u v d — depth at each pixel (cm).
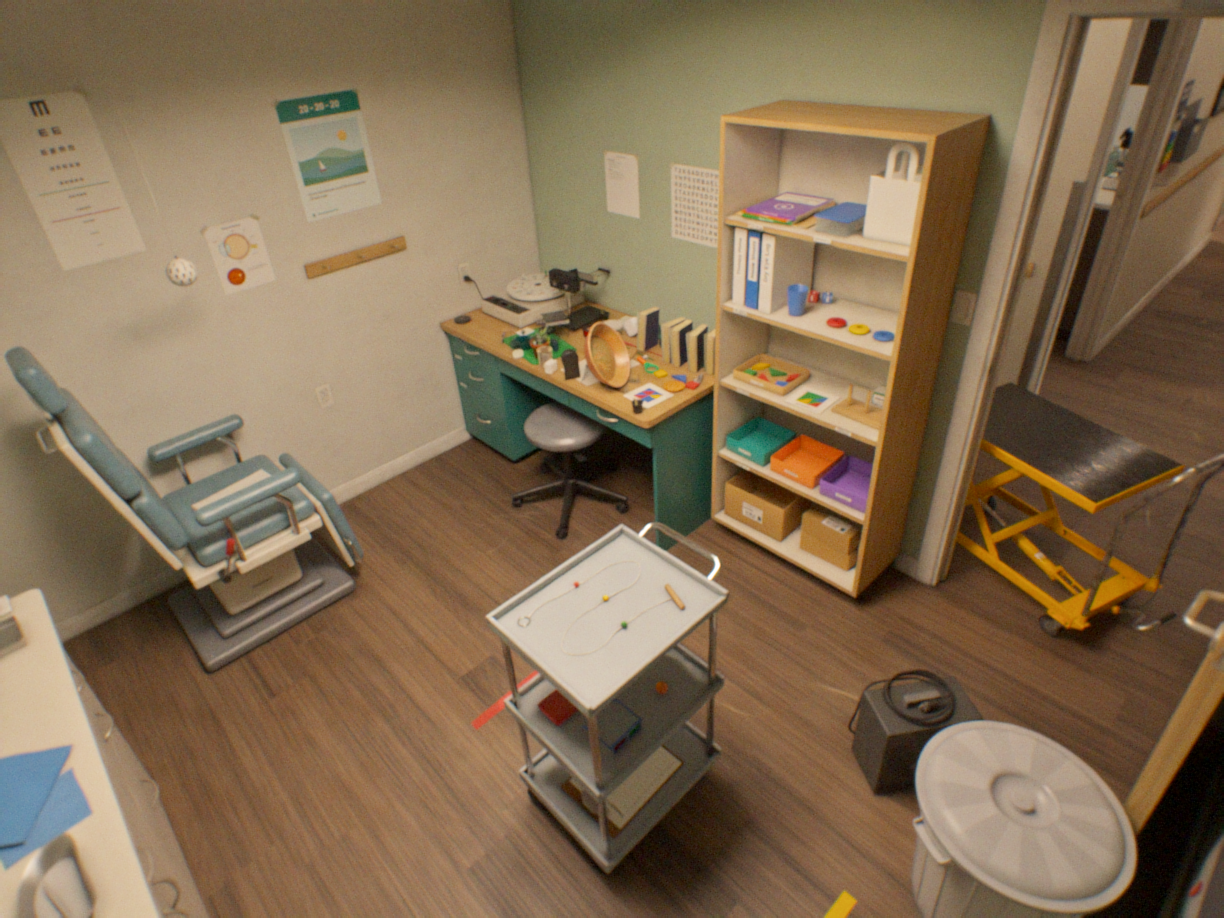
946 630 277.7
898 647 272.3
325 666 282.4
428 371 382.1
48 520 283.5
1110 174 447.4
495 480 380.4
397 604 308.3
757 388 284.6
